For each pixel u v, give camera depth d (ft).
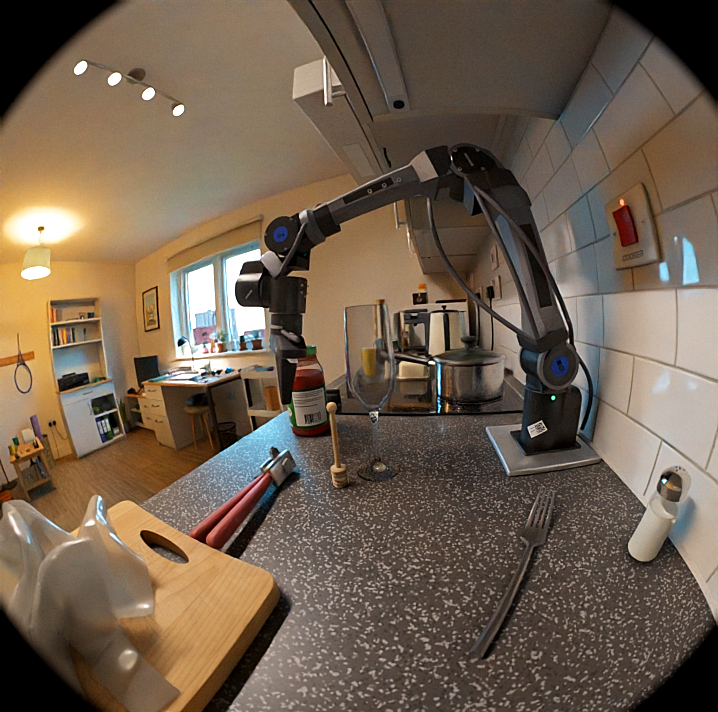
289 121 3.760
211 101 2.567
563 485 0.780
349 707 0.194
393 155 1.909
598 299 0.909
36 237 3.060
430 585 0.515
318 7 0.273
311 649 0.341
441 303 4.822
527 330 1.064
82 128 1.365
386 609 0.456
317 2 0.249
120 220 5.274
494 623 0.338
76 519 2.950
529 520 0.643
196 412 7.205
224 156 4.412
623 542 0.407
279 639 0.359
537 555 0.517
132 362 9.689
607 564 0.371
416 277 6.446
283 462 1.087
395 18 0.340
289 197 6.912
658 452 0.486
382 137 1.629
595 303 0.941
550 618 0.308
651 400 0.561
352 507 0.887
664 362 0.494
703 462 0.259
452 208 2.711
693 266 0.299
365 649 0.345
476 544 0.629
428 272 6.048
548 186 1.144
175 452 7.270
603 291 0.856
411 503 0.880
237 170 5.166
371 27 0.373
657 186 0.339
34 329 4.544
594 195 0.729
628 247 0.586
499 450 1.104
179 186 4.989
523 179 1.487
